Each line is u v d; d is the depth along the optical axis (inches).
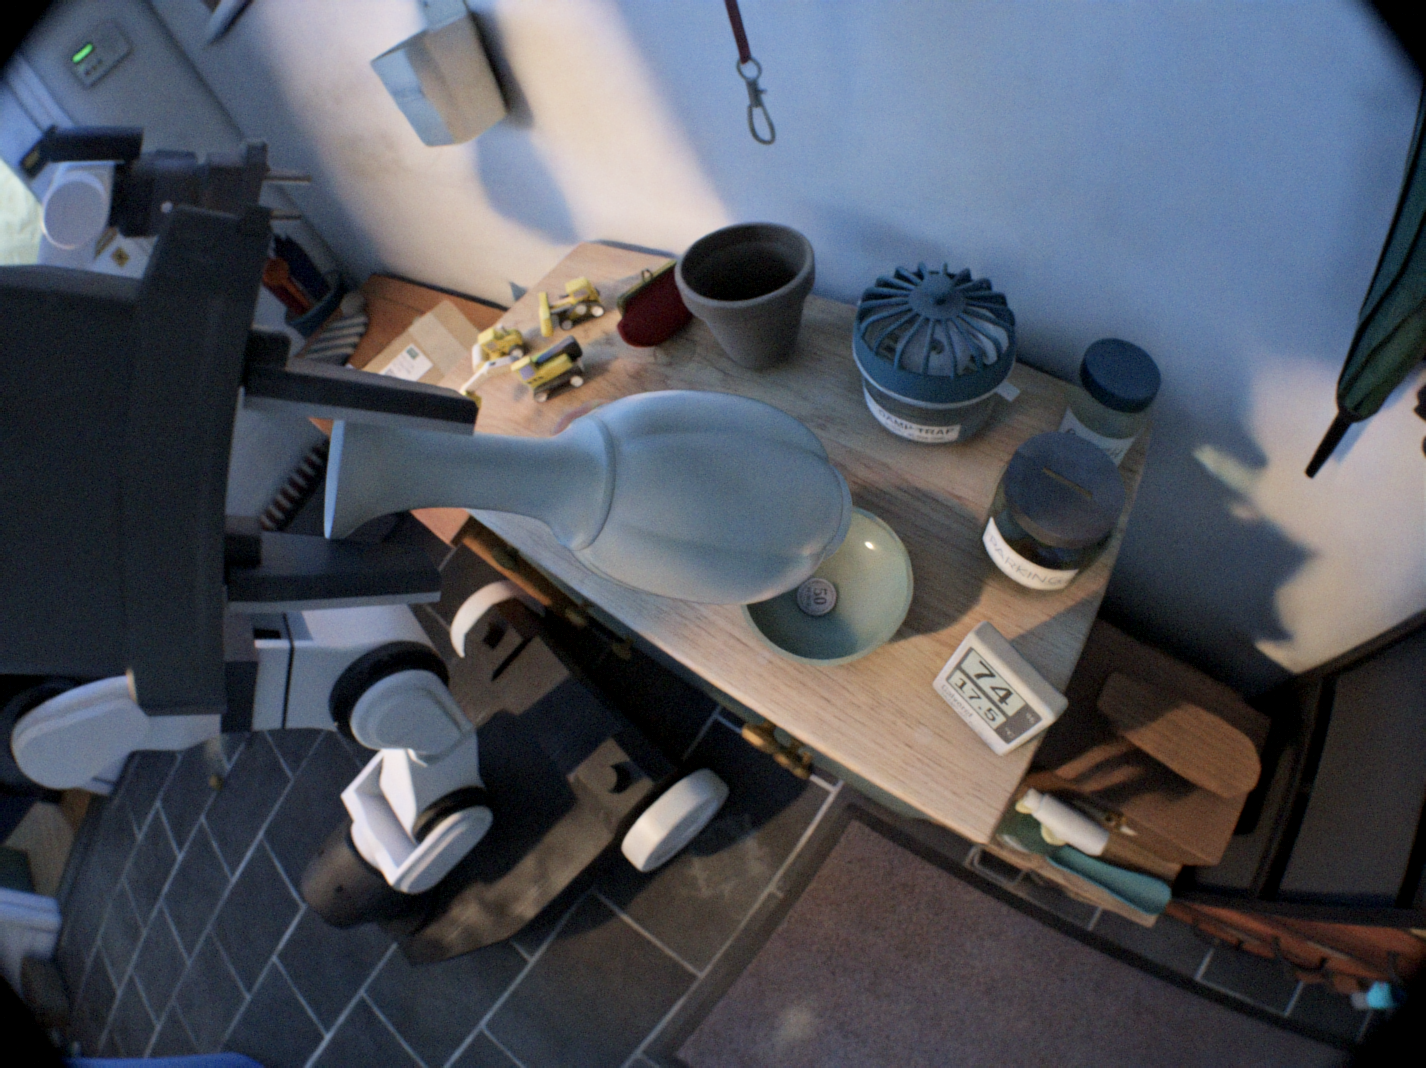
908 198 16.03
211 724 15.15
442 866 29.24
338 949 37.01
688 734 40.95
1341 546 13.25
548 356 20.76
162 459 3.09
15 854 47.09
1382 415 9.36
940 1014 27.31
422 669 21.53
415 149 29.13
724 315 16.66
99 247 34.41
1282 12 4.91
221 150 41.07
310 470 65.42
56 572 2.66
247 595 4.27
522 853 32.69
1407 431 8.86
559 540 8.23
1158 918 26.14
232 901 40.71
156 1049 31.43
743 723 40.41
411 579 5.68
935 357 15.55
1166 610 23.55
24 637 2.50
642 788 31.69
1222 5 5.80
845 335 19.89
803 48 13.28
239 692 15.60
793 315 17.71
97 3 19.95
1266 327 10.92
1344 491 11.95
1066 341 16.60
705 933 33.72
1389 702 11.46
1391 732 10.71
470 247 36.99
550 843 32.69
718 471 7.76
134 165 11.73
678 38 14.96
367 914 27.54
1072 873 20.67
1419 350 6.00
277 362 4.08
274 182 17.21
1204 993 22.02
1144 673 20.18
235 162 15.14
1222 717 18.16
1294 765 15.51
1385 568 12.00
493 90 19.95
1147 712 17.92
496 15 17.03
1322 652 17.00
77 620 2.87
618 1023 31.37
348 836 28.66
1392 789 9.44
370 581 5.29
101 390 2.64
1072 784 19.18
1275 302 10.20
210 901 41.02
